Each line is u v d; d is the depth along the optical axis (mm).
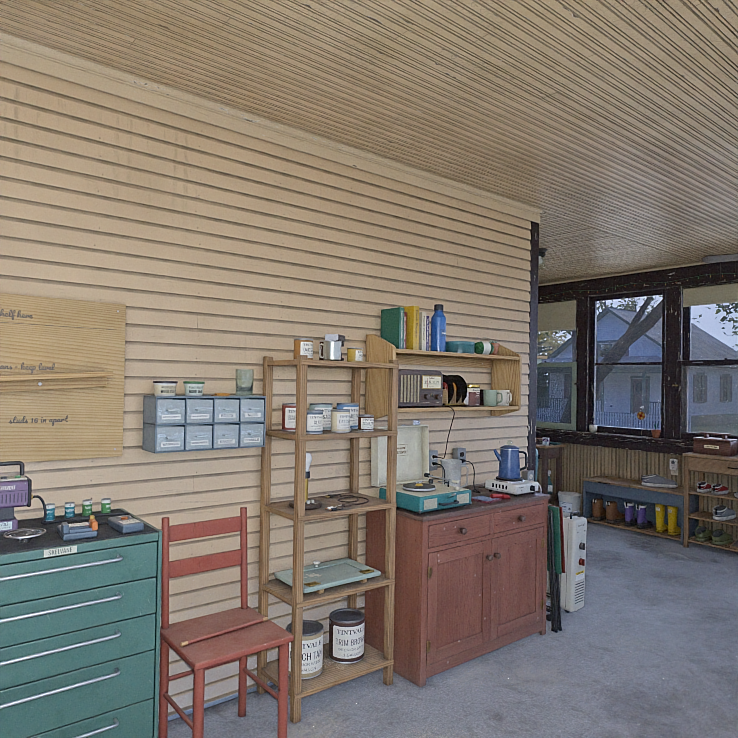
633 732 2463
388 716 2548
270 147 2784
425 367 3417
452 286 3556
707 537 5310
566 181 3502
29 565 1746
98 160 2313
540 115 2650
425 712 2584
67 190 2244
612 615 3716
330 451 3006
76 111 2258
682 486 5768
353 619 2808
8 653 1713
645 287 6090
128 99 2378
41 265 2188
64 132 2232
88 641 1814
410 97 2504
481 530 3064
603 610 3796
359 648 2793
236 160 2674
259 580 2730
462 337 3622
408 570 2874
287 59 2224
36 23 2027
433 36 2060
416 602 2826
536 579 3363
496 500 3201
